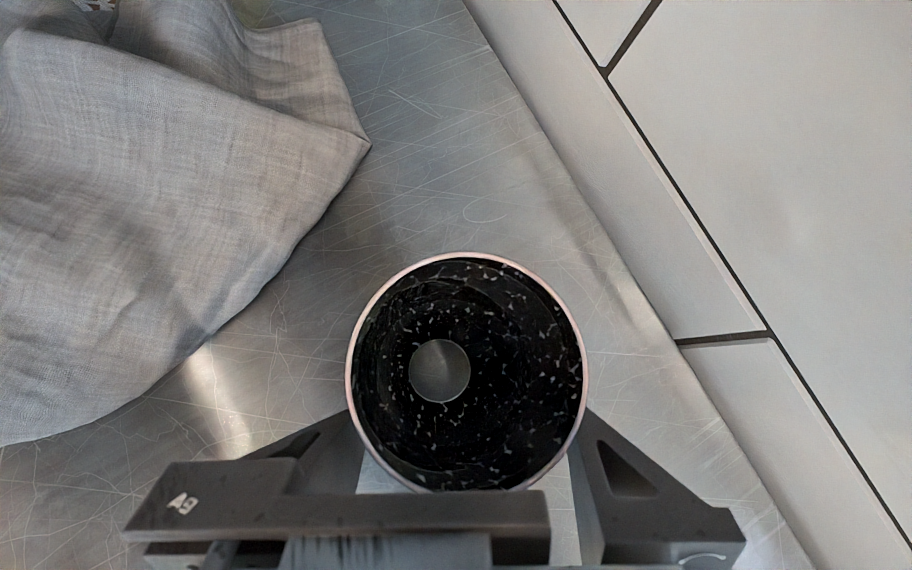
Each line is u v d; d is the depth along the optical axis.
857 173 0.133
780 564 0.220
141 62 0.183
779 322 0.184
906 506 0.172
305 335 0.211
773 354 0.196
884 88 0.118
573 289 0.236
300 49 0.233
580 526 0.123
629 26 0.182
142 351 0.183
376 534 0.080
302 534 0.081
